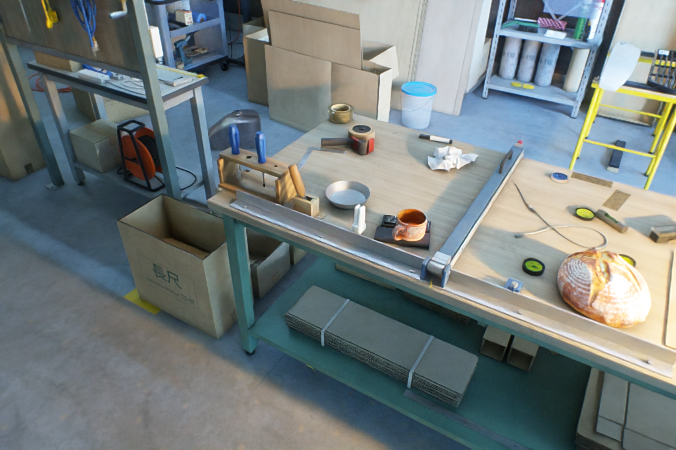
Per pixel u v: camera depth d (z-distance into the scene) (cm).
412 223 155.9
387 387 183.4
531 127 403.5
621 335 118.8
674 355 114.2
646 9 384.9
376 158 194.1
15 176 328.0
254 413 194.2
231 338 224.1
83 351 217.1
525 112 427.2
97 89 255.5
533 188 178.0
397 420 192.5
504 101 445.8
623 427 162.8
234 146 167.9
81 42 236.8
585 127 324.0
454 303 134.6
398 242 150.3
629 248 151.2
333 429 189.2
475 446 165.8
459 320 209.6
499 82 444.6
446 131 395.5
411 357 184.2
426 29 405.1
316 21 333.1
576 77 420.5
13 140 319.7
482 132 394.9
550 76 433.1
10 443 182.7
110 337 223.6
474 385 184.5
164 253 209.5
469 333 204.6
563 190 177.2
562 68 441.9
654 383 114.8
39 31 250.1
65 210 302.3
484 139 385.2
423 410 175.9
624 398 171.0
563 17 420.5
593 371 180.6
